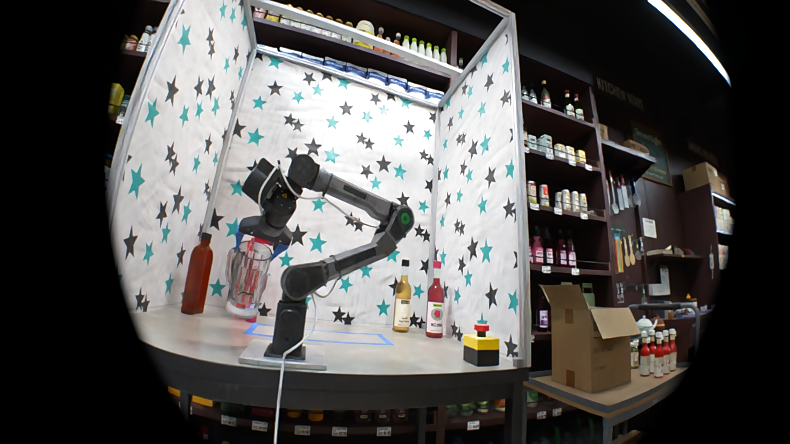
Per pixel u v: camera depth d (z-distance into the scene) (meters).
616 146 2.173
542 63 1.958
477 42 1.851
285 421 0.995
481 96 1.107
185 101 0.703
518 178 0.788
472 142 1.116
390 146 1.359
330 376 0.493
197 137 0.817
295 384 0.467
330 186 0.658
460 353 0.772
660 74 3.418
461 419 1.213
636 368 1.310
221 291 0.949
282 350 0.504
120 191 0.459
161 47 0.513
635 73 3.160
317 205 1.162
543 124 2.026
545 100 1.958
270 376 0.455
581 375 1.077
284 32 1.436
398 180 1.330
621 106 2.851
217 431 1.139
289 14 1.052
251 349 0.513
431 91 1.691
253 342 0.567
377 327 1.105
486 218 0.939
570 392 1.044
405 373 0.549
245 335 0.654
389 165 1.332
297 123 1.215
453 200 1.192
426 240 1.308
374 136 1.340
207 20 0.736
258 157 1.118
